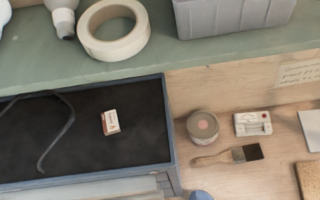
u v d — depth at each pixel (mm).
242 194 835
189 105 903
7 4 482
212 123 876
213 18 400
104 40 459
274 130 917
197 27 413
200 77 776
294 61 749
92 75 430
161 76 713
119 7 462
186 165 898
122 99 700
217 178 867
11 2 517
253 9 393
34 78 439
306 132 888
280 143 894
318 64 772
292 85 855
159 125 653
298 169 822
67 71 438
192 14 390
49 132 681
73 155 644
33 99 734
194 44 432
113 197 693
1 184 622
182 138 943
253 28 427
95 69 433
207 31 423
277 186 834
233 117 945
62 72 438
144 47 442
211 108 934
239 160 868
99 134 661
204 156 894
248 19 409
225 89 840
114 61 434
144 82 716
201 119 887
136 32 424
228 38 429
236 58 426
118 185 631
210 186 858
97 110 694
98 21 469
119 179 637
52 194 640
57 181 616
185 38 432
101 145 647
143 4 488
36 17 507
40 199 638
